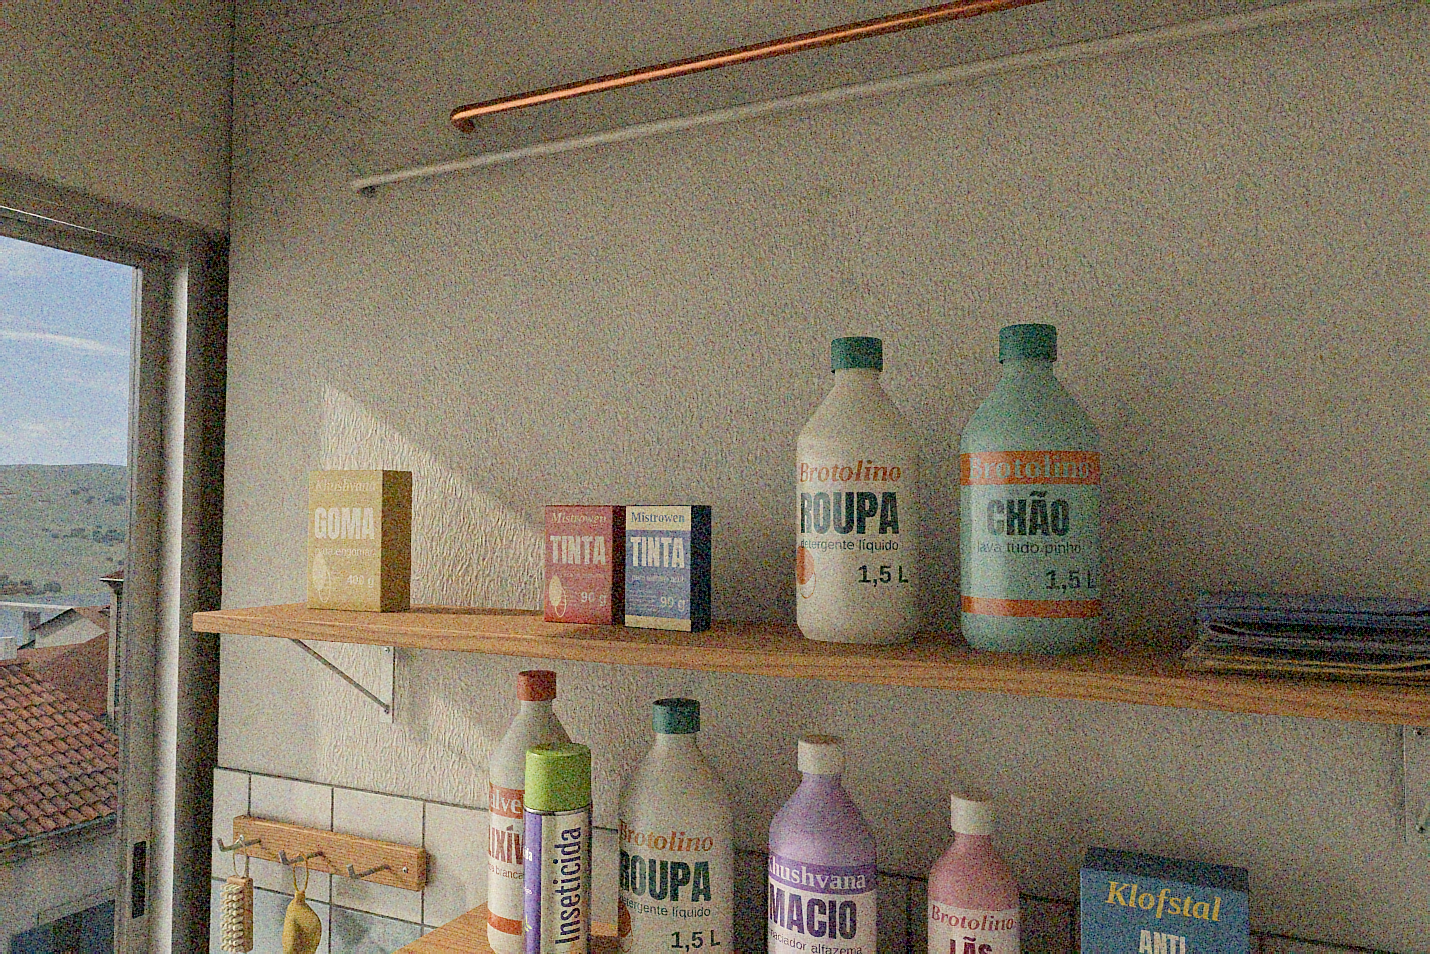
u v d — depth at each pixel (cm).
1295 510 85.3
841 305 103.2
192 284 140.7
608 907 111.4
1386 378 82.8
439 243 126.0
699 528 96.0
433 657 124.0
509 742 103.4
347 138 133.3
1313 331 85.2
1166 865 81.0
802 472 90.6
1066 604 80.2
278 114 139.0
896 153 101.3
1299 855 84.2
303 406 134.9
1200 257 89.1
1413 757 80.0
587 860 95.0
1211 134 89.1
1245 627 74.0
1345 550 83.6
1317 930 83.5
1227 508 87.5
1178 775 88.3
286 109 138.3
